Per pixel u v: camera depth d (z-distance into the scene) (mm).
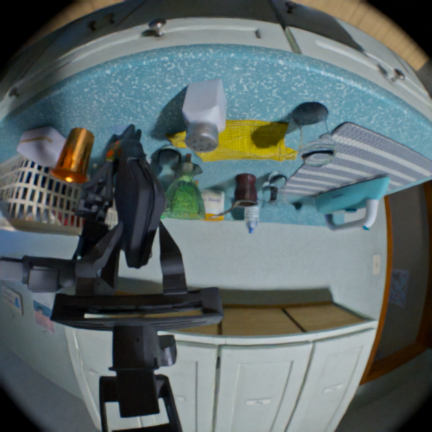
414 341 794
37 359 648
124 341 93
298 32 161
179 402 366
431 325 620
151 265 729
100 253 129
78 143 225
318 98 167
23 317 686
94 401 360
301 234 736
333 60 152
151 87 170
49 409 390
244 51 126
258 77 154
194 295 120
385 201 738
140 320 91
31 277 134
